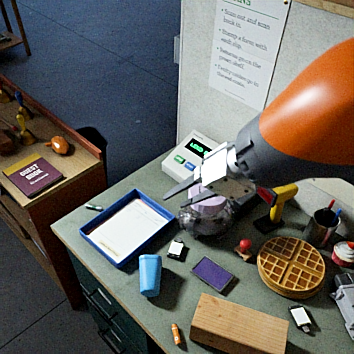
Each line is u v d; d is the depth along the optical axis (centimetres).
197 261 100.8
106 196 118.0
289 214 110.5
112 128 288.9
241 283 95.9
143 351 114.2
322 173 41.1
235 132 115.2
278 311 90.6
